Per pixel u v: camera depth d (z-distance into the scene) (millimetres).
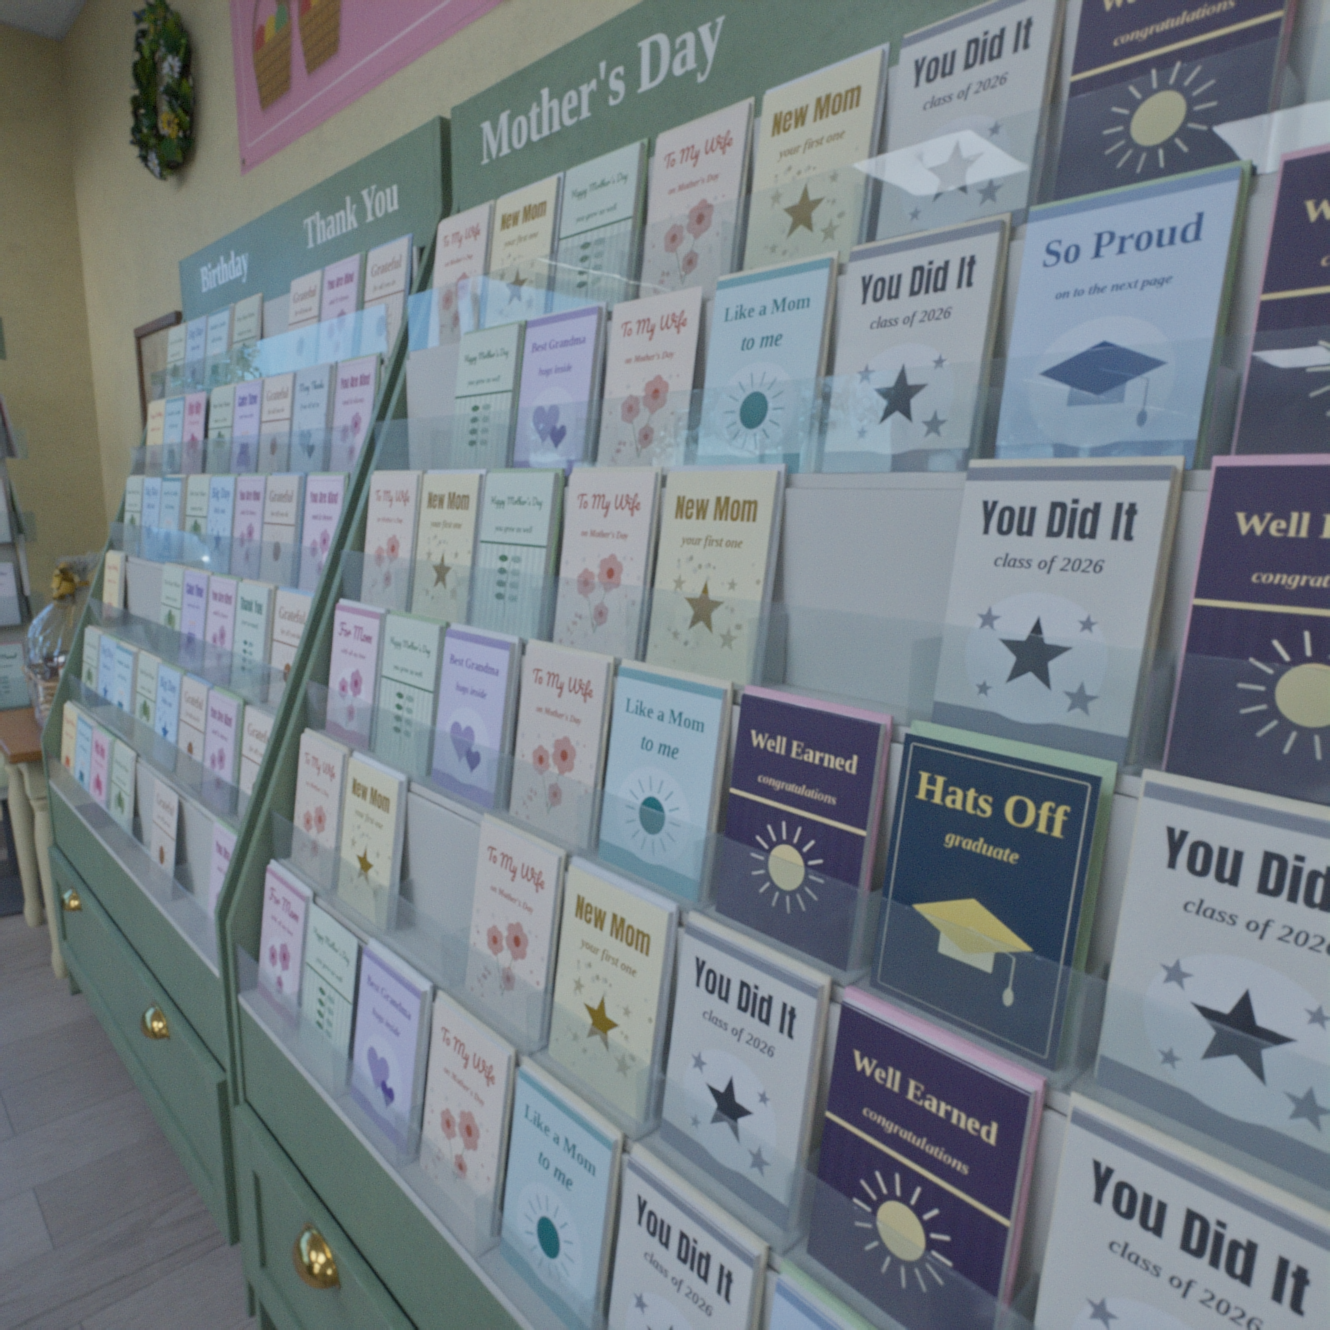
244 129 1915
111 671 1917
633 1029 732
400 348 1293
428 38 1381
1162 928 488
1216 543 502
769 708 680
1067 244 594
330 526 1320
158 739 1665
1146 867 494
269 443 1573
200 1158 1423
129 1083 1871
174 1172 1629
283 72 1748
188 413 1889
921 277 671
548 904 821
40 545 3025
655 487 831
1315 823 440
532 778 898
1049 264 602
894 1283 554
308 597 1290
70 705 2061
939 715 613
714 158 875
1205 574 506
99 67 2611
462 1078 856
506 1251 796
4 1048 1979
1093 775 509
